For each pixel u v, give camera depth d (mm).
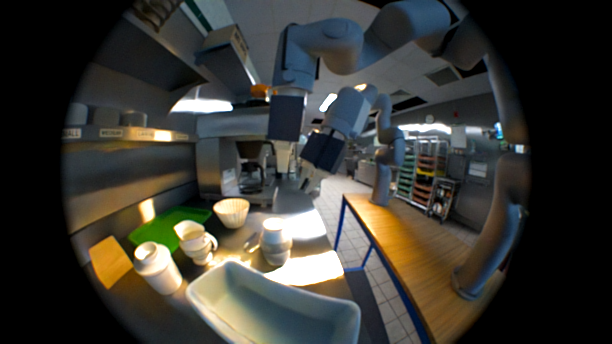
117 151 145
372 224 402
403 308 338
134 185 237
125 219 151
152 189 343
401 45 97
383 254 253
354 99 237
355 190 3794
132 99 162
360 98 240
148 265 79
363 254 1167
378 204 561
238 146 629
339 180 5242
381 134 526
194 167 701
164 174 431
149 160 327
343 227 1822
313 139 278
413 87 1450
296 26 113
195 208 469
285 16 639
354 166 5196
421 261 165
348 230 1724
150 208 297
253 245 332
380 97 447
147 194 309
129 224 165
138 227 195
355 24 77
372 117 4093
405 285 126
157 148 374
